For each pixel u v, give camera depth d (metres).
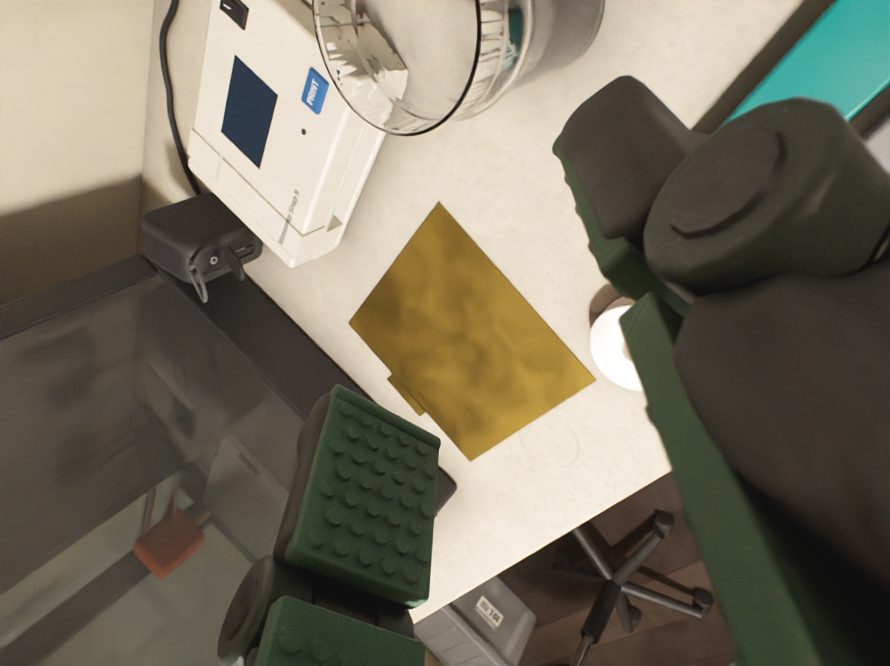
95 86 0.534
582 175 0.064
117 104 0.566
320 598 0.085
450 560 0.689
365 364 0.598
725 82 0.312
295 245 0.468
